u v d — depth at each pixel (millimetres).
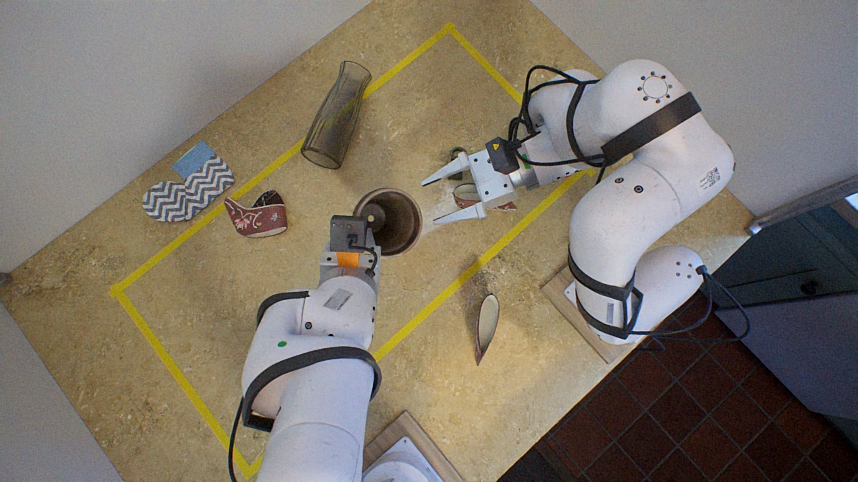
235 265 893
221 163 927
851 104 619
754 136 779
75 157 796
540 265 889
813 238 1057
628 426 1661
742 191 888
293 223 909
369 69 974
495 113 952
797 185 777
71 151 781
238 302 879
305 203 917
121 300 881
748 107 749
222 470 820
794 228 1082
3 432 695
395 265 891
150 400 844
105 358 860
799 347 1363
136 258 897
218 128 950
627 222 426
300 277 887
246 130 948
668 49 797
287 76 972
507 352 857
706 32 717
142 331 869
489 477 815
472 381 847
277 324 473
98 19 650
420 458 805
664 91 435
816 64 619
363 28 993
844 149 669
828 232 1015
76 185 842
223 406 841
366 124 949
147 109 821
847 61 587
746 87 727
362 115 953
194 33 770
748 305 1454
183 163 928
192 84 847
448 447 825
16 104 662
